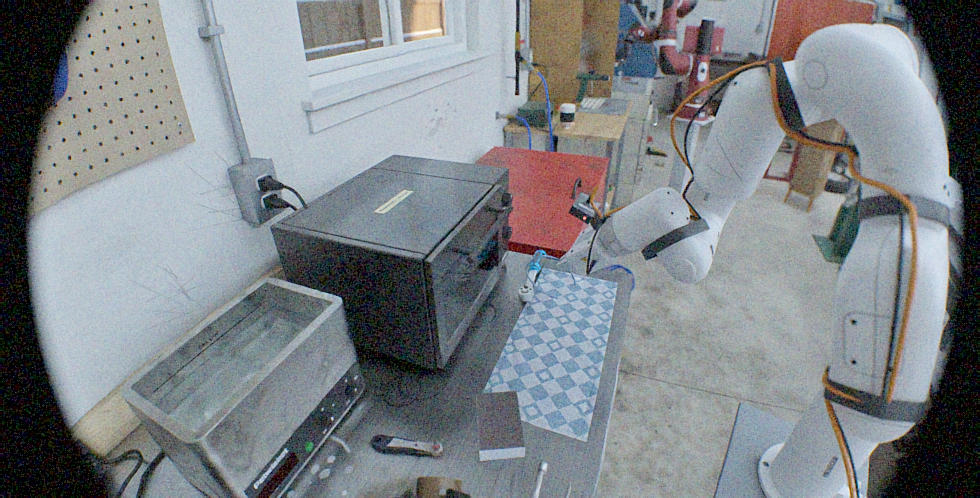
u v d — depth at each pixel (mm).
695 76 2441
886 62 279
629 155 3029
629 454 1493
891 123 291
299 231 676
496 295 917
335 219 711
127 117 535
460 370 732
